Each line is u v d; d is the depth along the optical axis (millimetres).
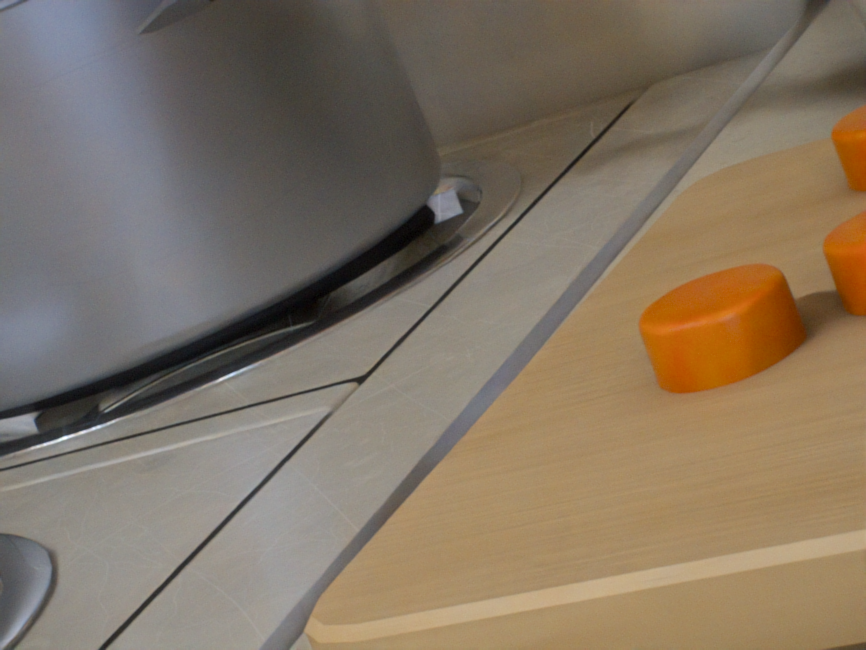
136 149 672
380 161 720
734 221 521
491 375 589
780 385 409
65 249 675
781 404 400
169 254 679
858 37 744
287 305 711
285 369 674
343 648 380
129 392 854
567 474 407
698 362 420
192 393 685
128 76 669
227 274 684
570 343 481
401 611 376
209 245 682
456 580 380
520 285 661
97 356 683
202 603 511
